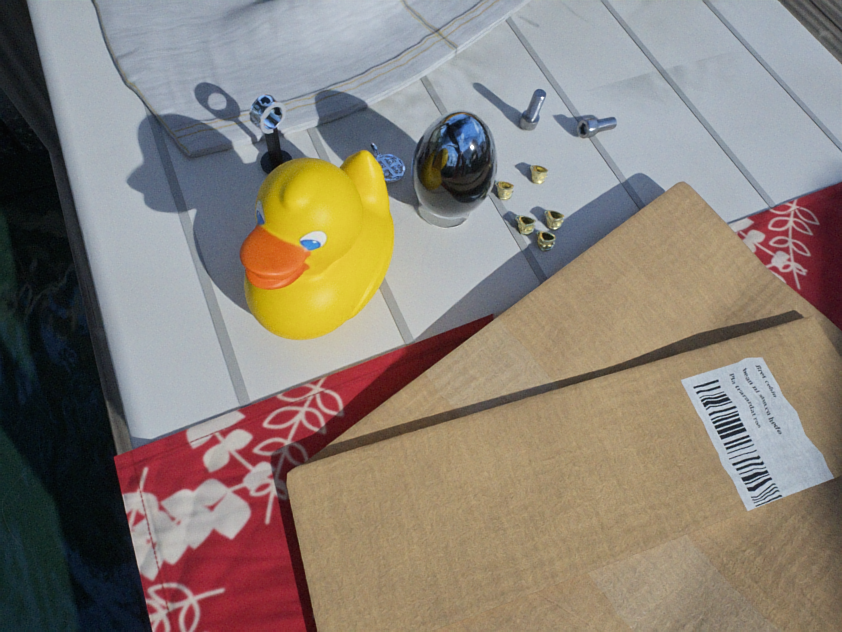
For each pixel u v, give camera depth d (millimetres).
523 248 298
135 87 311
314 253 203
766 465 248
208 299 264
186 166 297
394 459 230
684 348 276
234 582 213
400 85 336
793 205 333
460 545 219
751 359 270
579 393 251
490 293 284
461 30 361
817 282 310
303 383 252
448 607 209
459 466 231
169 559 214
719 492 240
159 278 266
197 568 214
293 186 190
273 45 330
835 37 1355
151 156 297
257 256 193
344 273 234
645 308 277
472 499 227
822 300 304
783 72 390
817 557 233
